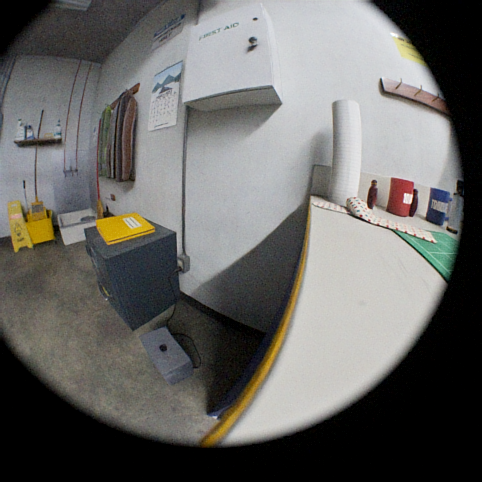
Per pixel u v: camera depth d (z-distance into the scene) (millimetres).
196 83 509
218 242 742
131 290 665
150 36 870
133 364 439
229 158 648
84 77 1527
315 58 357
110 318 708
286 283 564
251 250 646
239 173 632
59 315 543
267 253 604
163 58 800
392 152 275
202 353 585
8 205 866
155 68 855
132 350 528
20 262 777
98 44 1147
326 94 381
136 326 685
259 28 322
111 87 1344
